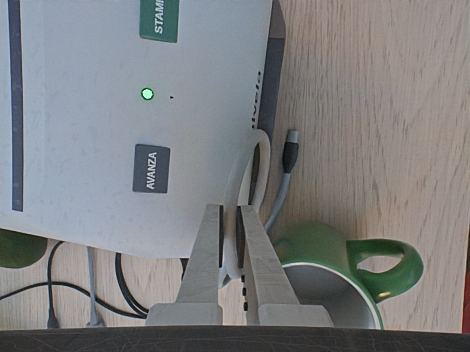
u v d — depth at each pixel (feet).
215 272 0.299
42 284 1.161
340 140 0.838
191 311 0.228
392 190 0.819
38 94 0.462
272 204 0.909
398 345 0.171
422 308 0.836
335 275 0.862
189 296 0.262
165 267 1.032
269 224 0.896
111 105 0.463
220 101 0.494
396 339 0.174
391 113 0.799
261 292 0.273
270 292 0.274
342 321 0.751
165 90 0.466
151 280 1.052
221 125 0.503
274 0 0.599
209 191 0.514
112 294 1.100
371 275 0.599
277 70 0.600
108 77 0.457
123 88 0.461
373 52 0.794
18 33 0.456
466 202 0.781
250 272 0.322
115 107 0.464
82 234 0.502
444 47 0.756
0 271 1.221
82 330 0.166
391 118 0.800
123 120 0.468
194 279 0.286
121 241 0.507
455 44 0.750
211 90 0.483
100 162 0.475
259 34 0.520
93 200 0.484
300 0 0.825
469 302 2.429
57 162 0.474
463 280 0.805
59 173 0.477
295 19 0.833
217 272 0.299
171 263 1.024
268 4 0.553
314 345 0.166
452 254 0.802
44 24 0.445
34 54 0.455
